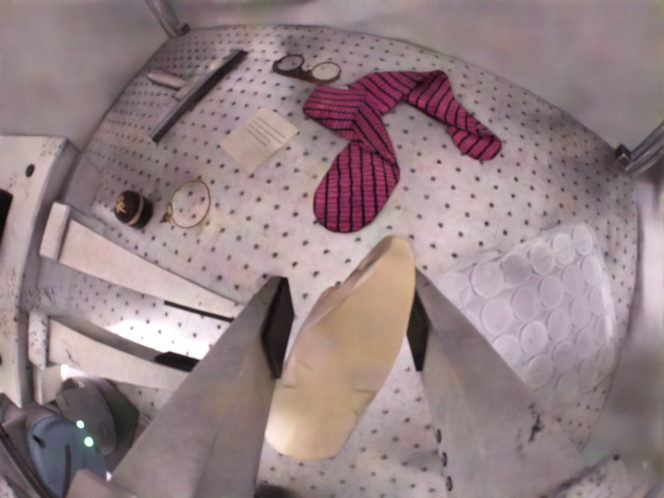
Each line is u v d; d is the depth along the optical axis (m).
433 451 0.248
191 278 0.320
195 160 0.359
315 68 0.369
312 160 0.332
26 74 0.188
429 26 0.310
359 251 0.300
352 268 0.298
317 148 0.335
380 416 0.259
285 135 0.345
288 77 0.372
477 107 0.322
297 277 0.303
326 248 0.306
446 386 0.052
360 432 0.258
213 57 0.417
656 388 0.114
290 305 0.099
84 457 0.126
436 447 0.242
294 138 0.343
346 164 0.314
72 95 0.331
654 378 0.126
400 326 0.068
